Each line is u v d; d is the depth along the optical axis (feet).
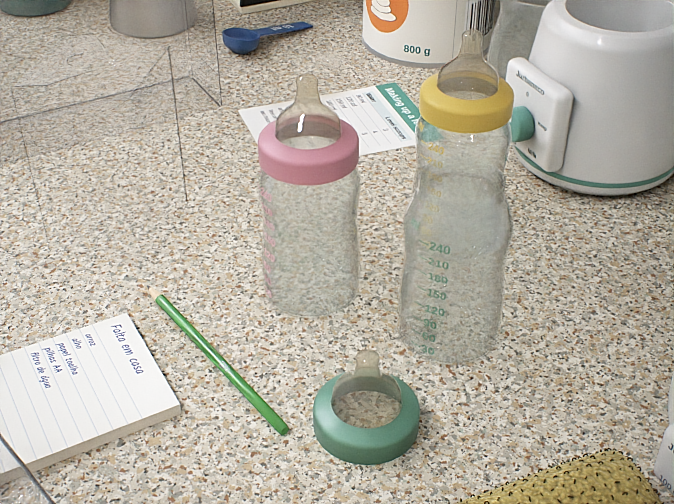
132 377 1.825
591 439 1.737
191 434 1.746
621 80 2.161
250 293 2.064
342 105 2.724
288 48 3.024
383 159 2.498
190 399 1.815
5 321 1.993
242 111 2.695
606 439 1.737
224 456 1.705
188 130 2.617
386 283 2.091
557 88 2.199
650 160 2.279
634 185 2.308
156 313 2.012
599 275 2.114
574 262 2.151
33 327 1.978
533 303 2.038
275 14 3.231
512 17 3.204
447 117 1.931
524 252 2.180
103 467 1.686
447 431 1.751
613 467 1.519
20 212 2.306
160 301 2.013
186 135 2.596
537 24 3.106
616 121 2.208
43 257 2.165
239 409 1.795
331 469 1.681
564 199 2.350
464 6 2.817
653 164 2.291
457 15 2.826
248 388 1.808
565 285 2.086
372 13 2.920
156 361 1.897
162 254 2.174
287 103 2.732
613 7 2.383
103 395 1.788
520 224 2.267
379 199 2.351
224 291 2.070
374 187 2.393
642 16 2.364
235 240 2.217
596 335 1.958
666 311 2.018
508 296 2.056
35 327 1.978
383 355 1.911
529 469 1.682
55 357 1.869
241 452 1.712
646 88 2.171
